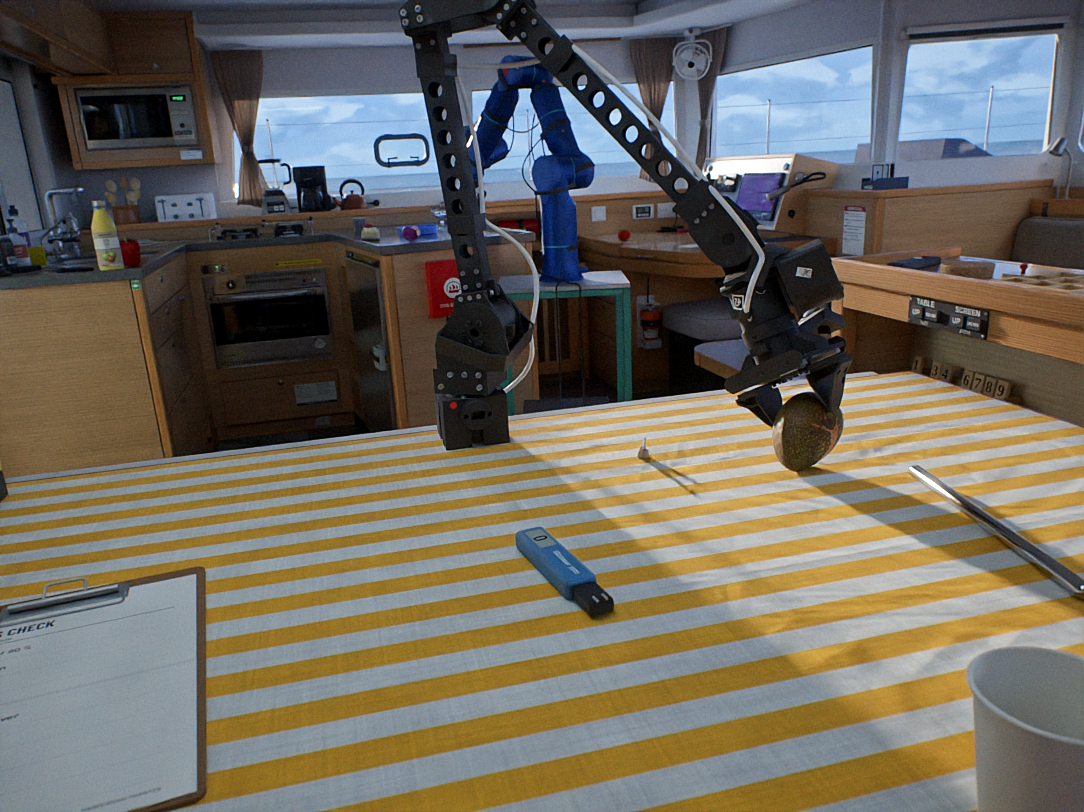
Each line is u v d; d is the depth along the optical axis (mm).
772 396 966
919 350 1976
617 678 566
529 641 616
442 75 947
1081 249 3289
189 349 3424
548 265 2844
